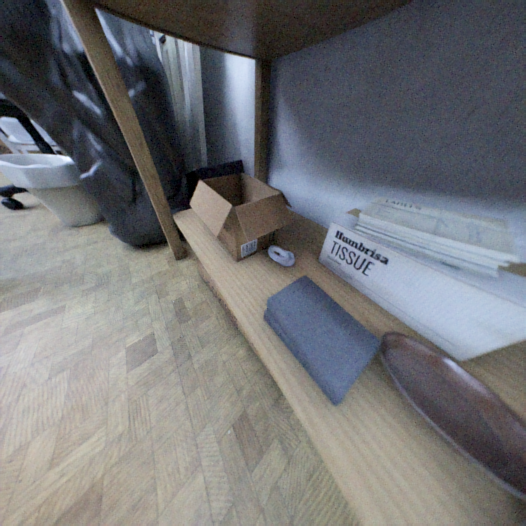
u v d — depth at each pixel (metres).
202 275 0.642
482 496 0.197
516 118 0.334
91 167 0.604
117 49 0.506
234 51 0.546
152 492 0.307
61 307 0.577
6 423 0.383
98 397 0.401
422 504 0.188
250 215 0.377
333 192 0.621
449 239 0.262
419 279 0.288
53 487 0.321
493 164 0.361
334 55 0.497
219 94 1.003
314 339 0.251
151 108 0.586
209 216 0.418
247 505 0.296
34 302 0.593
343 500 0.304
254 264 0.454
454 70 0.362
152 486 0.311
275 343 0.296
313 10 0.345
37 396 0.410
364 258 0.352
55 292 0.623
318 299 0.306
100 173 0.607
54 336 0.507
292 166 0.734
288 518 0.290
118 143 0.594
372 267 0.344
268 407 0.382
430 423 0.192
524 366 0.289
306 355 0.242
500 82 0.335
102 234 0.910
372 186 0.517
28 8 0.452
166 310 0.566
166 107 0.612
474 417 0.231
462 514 0.188
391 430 0.222
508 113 0.338
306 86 0.582
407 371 0.258
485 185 0.373
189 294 0.617
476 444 0.208
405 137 0.433
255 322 0.325
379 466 0.202
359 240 0.349
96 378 0.427
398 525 0.179
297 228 0.605
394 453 0.209
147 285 0.648
